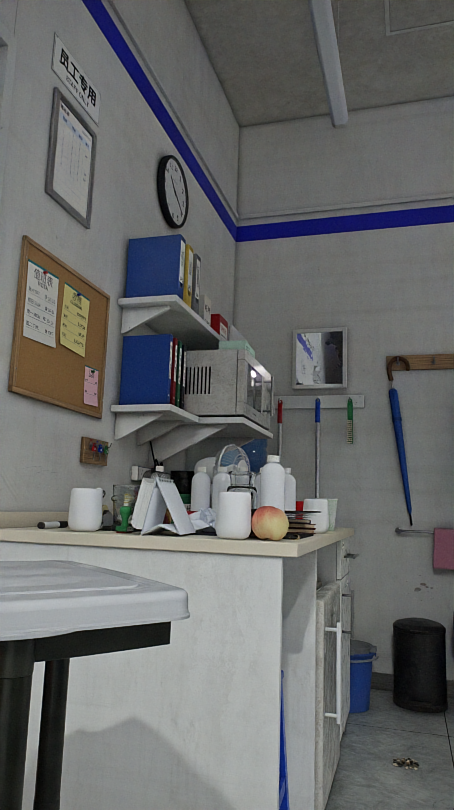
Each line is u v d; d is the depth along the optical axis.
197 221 2.993
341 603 2.211
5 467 1.534
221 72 3.324
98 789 1.297
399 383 3.260
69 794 1.313
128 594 0.532
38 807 0.741
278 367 3.464
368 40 3.063
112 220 2.119
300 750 1.666
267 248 3.607
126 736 1.300
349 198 3.517
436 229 3.346
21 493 1.596
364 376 3.319
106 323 2.035
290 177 3.644
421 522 3.111
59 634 0.479
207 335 2.496
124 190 2.214
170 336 2.096
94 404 1.947
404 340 3.292
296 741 1.673
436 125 3.446
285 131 3.706
